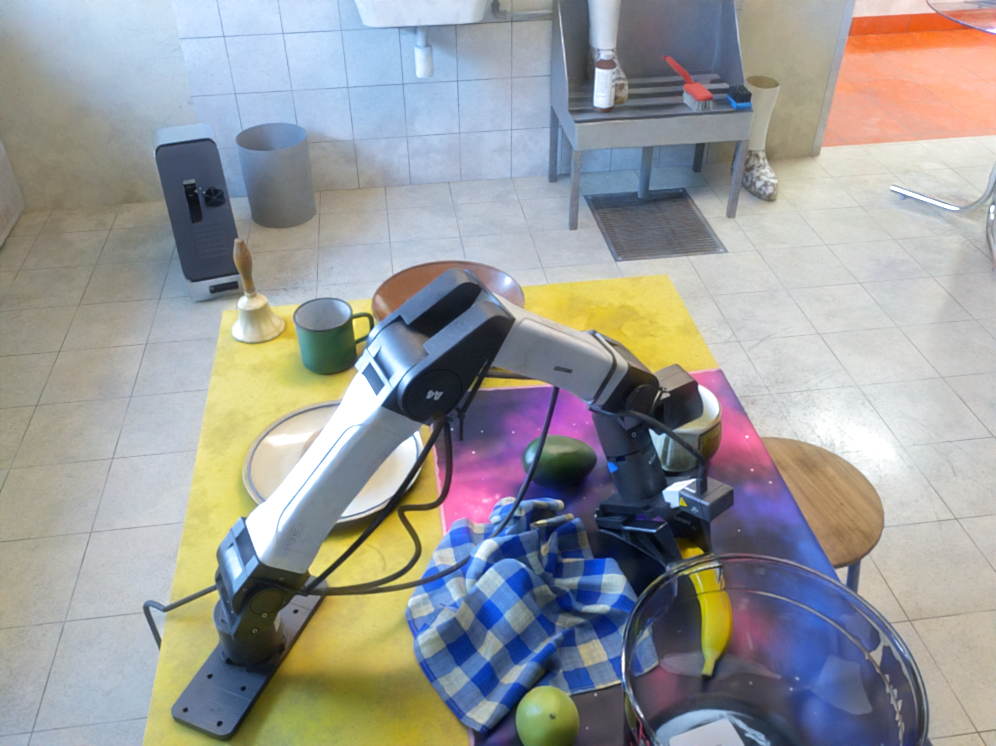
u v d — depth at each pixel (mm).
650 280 1491
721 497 910
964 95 4119
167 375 2501
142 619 1846
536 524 1019
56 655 1779
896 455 2213
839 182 3419
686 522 1005
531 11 3075
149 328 2686
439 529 1056
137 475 2184
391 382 771
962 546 1979
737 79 3064
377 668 907
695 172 3502
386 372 787
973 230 3111
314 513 821
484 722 844
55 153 3186
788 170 3508
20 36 2931
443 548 1019
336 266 2963
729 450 1158
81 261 3006
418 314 798
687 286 2842
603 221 3195
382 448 811
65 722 1664
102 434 2306
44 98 3063
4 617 1854
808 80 3408
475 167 3431
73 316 2742
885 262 2946
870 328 2647
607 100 2930
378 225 3185
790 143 3565
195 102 3132
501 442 1174
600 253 3012
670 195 3352
